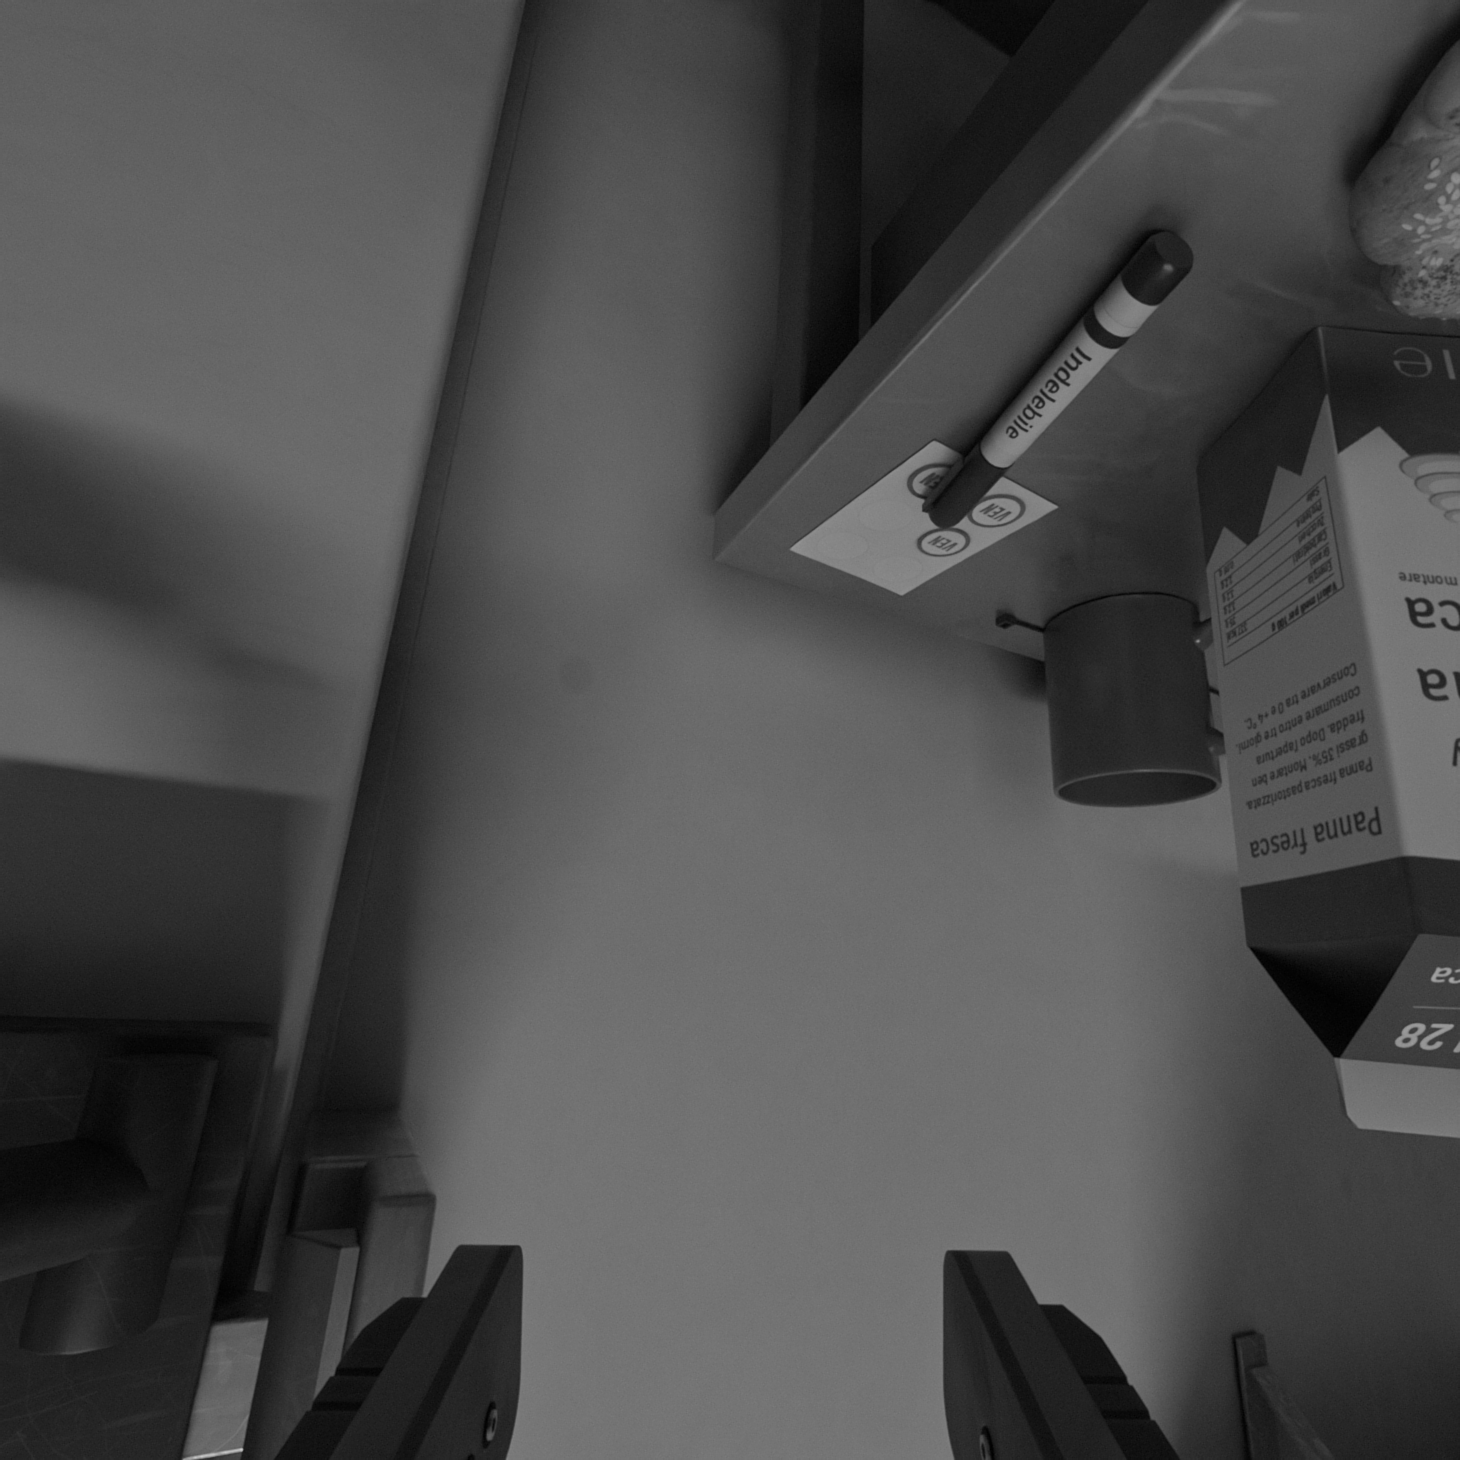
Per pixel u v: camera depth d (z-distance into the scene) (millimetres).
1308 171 201
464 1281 82
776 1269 350
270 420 255
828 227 427
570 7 483
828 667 448
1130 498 334
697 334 464
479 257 404
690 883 377
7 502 218
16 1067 166
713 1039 363
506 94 438
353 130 295
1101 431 296
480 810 341
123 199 251
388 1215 183
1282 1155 520
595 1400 306
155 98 264
